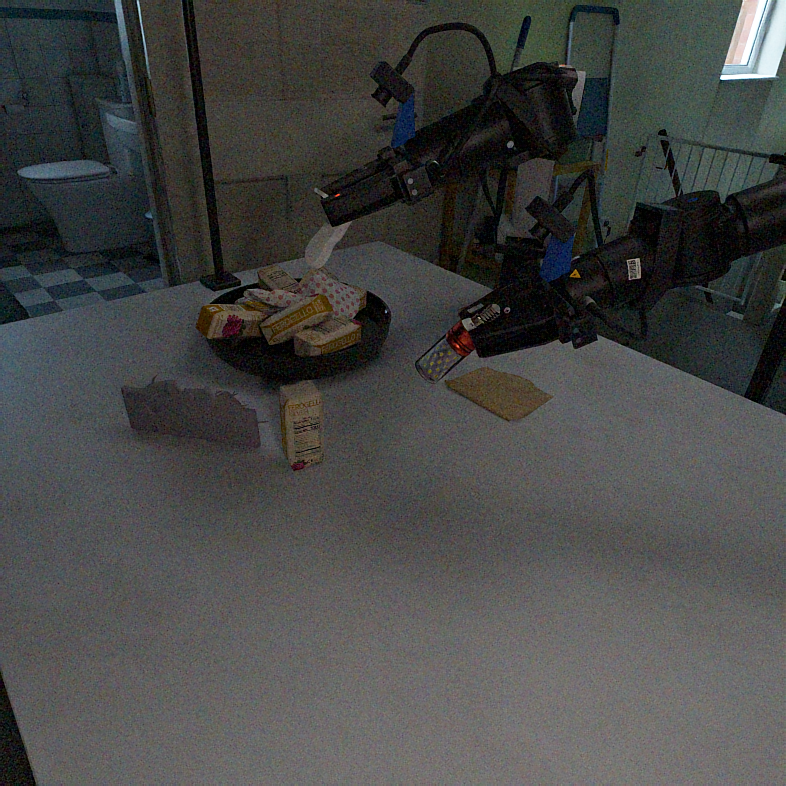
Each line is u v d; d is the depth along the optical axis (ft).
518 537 2.107
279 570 1.939
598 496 2.307
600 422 2.738
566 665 1.694
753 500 2.325
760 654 1.750
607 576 1.974
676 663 1.714
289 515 2.151
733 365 8.790
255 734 1.498
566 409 2.818
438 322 3.564
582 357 3.265
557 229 1.690
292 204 6.061
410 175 1.671
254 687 1.601
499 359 3.207
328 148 5.957
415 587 1.904
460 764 1.457
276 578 1.911
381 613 1.816
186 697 1.570
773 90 13.337
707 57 10.961
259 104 5.457
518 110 1.783
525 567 1.992
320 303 2.822
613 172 10.575
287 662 1.666
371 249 4.620
